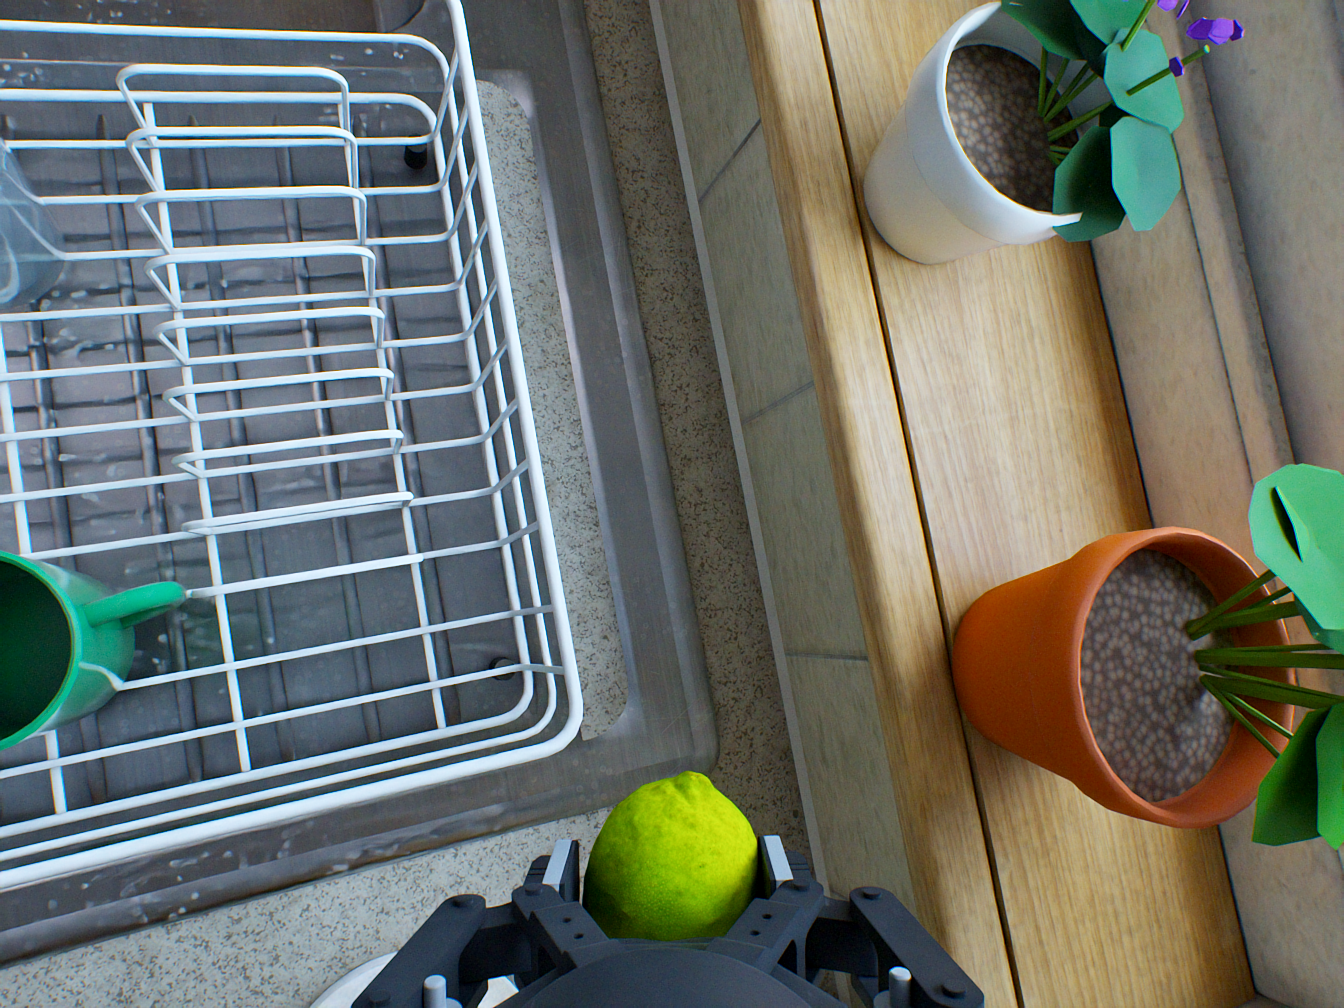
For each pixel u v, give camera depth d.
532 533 0.521
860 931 0.227
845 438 0.399
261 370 0.484
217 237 0.485
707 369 0.565
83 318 0.459
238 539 0.470
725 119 0.517
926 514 0.405
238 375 0.480
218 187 0.488
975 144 0.362
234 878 0.443
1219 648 0.353
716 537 0.553
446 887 0.478
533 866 0.268
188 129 0.392
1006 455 0.423
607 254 0.550
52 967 0.417
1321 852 0.389
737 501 0.561
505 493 0.519
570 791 0.502
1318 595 0.274
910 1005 0.191
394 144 0.499
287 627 0.472
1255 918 0.425
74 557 0.444
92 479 0.451
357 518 0.490
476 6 0.543
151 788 0.443
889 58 0.430
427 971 0.197
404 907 0.470
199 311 0.477
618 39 0.574
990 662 0.361
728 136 0.517
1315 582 0.276
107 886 0.426
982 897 0.389
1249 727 0.326
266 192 0.400
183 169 0.483
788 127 0.408
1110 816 0.417
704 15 0.522
